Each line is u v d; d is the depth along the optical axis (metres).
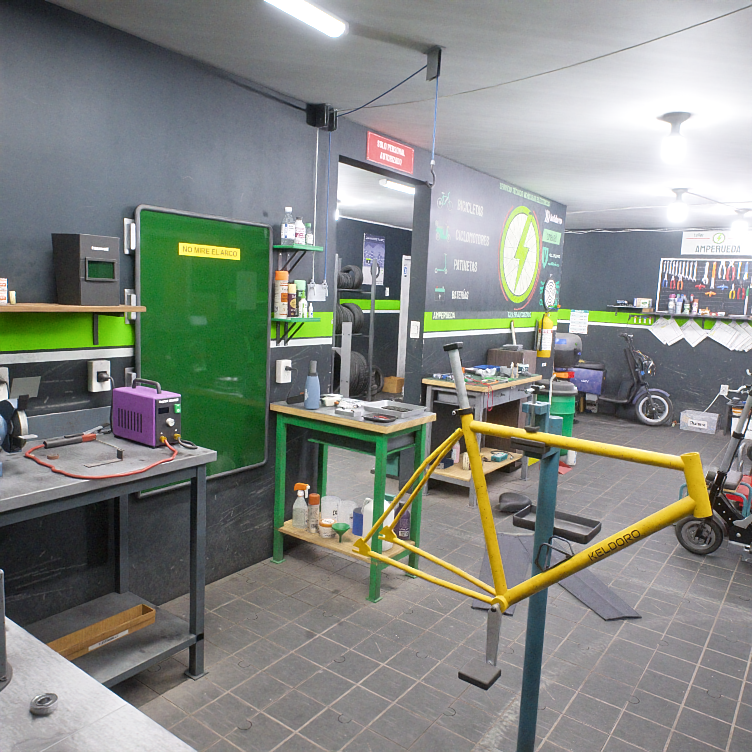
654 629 2.876
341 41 2.426
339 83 2.924
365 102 3.201
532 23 2.186
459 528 4.001
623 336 7.508
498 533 3.910
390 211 7.549
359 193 6.249
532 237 5.807
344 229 8.264
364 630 2.750
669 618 2.983
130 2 2.172
